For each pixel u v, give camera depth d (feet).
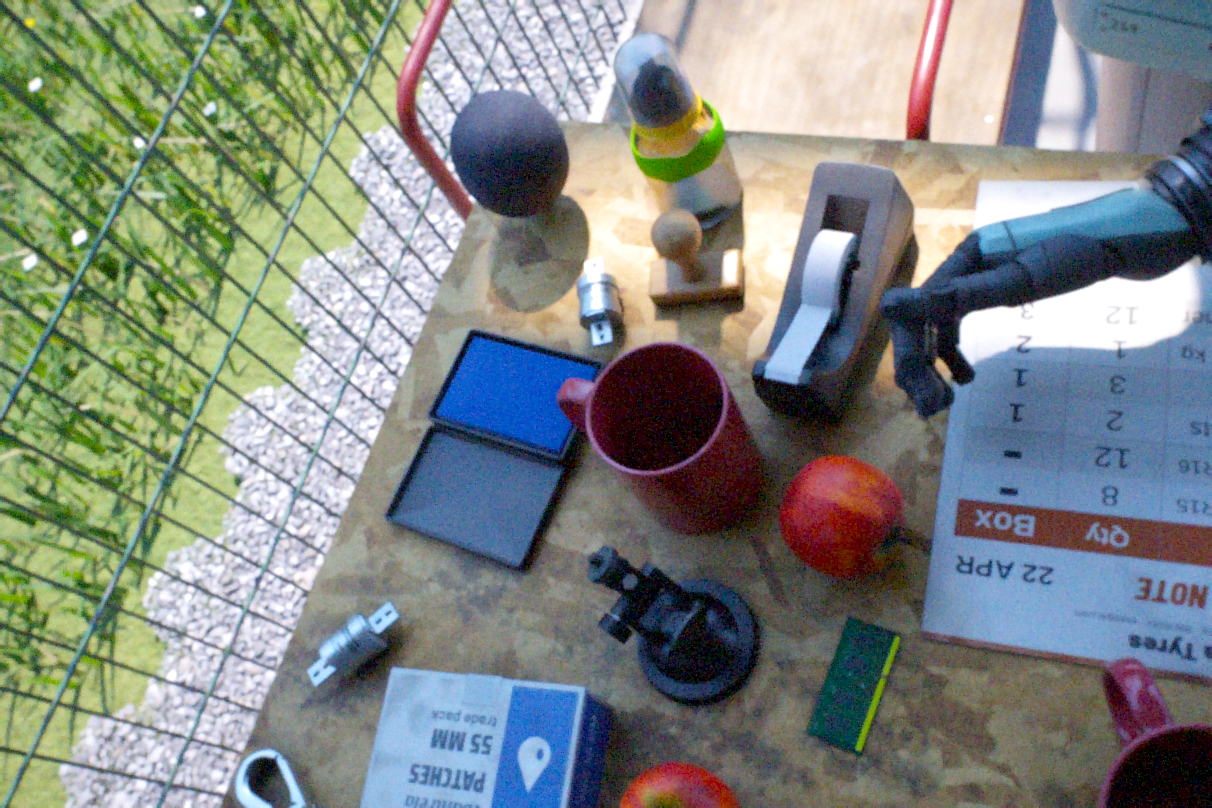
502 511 2.336
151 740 5.383
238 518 5.783
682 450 2.257
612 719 2.074
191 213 6.565
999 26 4.801
